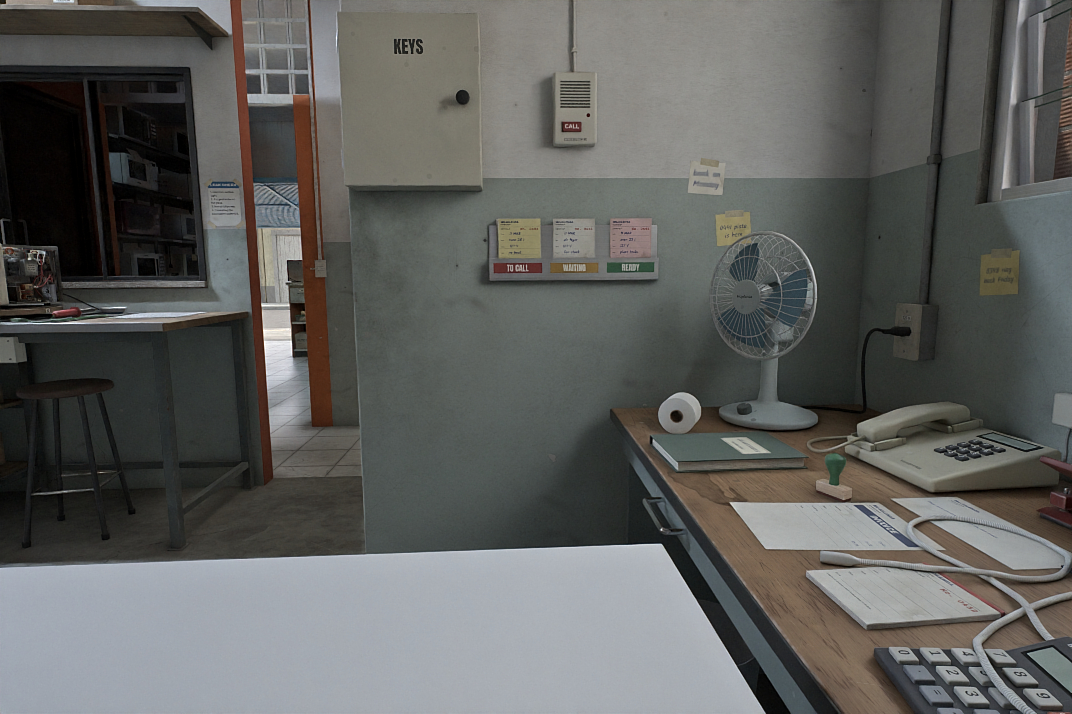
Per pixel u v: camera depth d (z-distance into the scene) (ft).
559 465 5.001
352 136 4.306
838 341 4.972
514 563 1.668
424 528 5.018
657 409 4.759
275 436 13.327
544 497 5.031
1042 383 3.261
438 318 4.791
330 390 14.062
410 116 4.306
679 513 2.865
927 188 4.053
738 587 2.128
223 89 9.349
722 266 4.843
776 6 4.597
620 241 4.751
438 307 4.780
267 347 29.781
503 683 1.180
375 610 1.439
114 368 9.837
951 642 1.751
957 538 2.431
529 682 1.182
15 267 8.271
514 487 5.008
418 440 4.916
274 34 19.688
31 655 1.277
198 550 7.821
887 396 4.604
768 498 2.873
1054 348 3.187
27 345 9.584
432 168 4.361
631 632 1.344
